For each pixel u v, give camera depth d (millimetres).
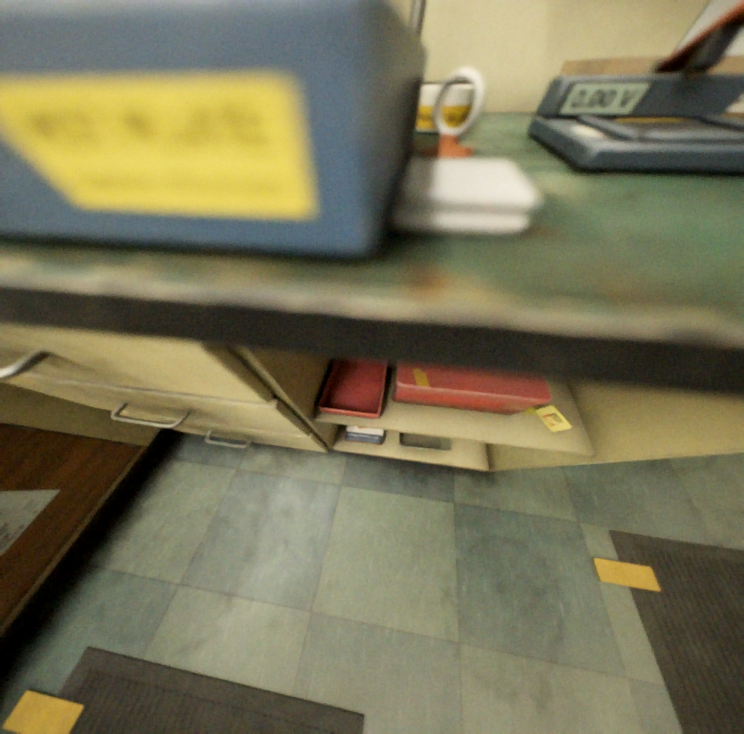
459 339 66
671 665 464
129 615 516
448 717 431
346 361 460
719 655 471
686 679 453
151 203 59
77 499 531
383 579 549
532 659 472
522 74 298
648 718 428
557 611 514
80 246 82
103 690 452
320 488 670
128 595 536
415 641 489
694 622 499
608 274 67
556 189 115
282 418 303
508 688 451
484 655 476
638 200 104
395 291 63
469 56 291
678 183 118
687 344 55
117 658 477
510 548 582
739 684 449
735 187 114
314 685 455
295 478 687
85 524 554
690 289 62
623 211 96
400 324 63
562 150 146
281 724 427
